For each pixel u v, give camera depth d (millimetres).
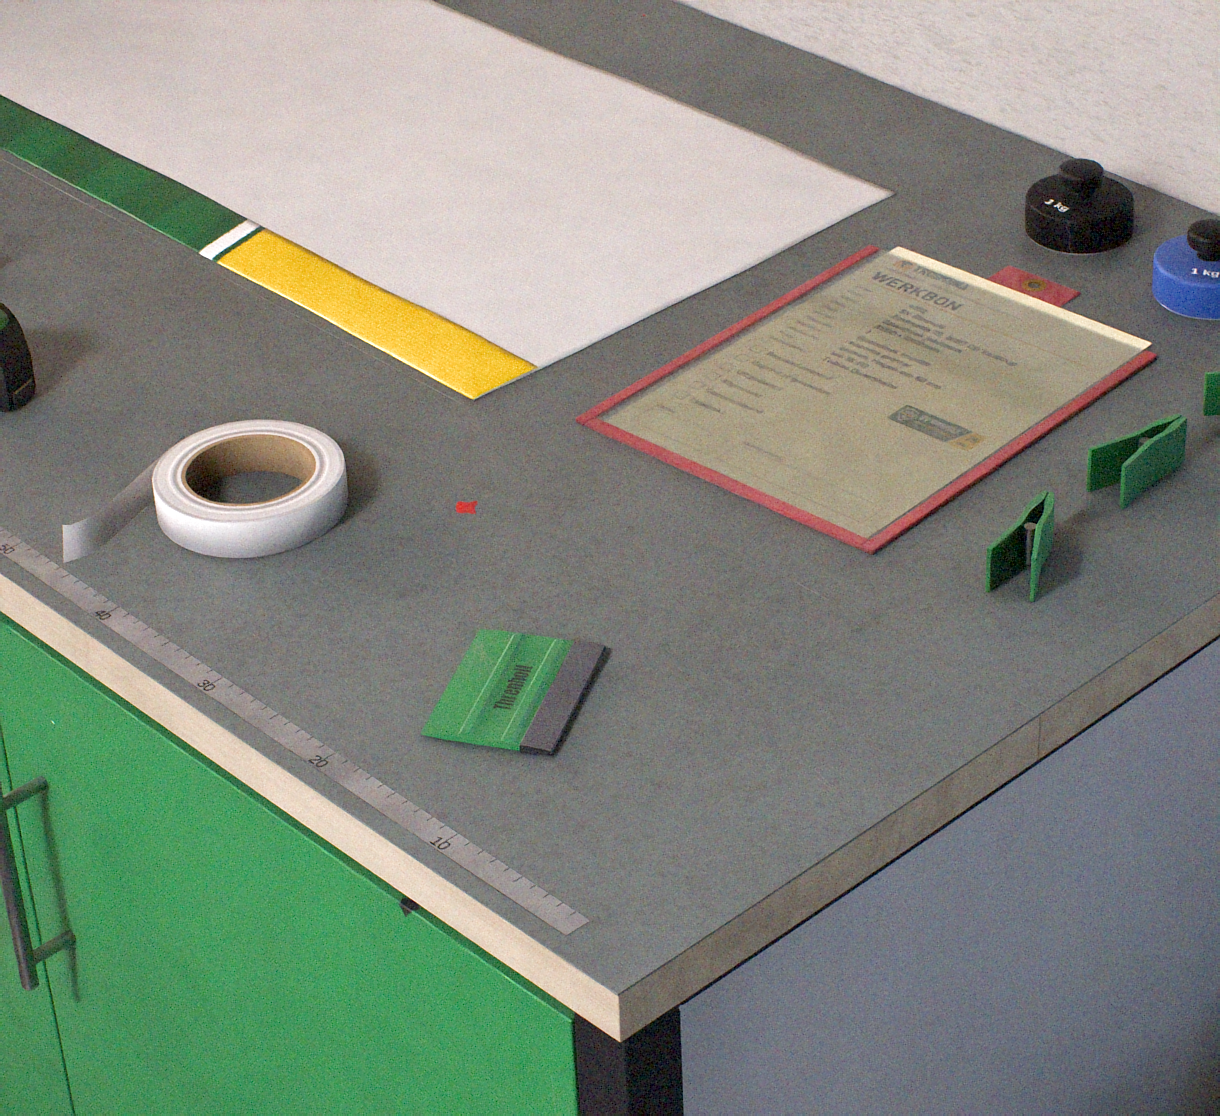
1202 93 2155
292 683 1750
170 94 2403
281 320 2097
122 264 2173
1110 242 2133
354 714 1724
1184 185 2202
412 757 1689
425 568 1842
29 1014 2192
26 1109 2276
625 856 1613
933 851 1814
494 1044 1701
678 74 2399
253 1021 1918
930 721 1700
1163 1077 2143
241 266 2160
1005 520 1863
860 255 2137
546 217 2206
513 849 1621
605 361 2036
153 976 2002
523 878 1600
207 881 1884
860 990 1816
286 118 2358
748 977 1728
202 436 1927
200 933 1922
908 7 2334
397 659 1766
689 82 2386
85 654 1812
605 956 1548
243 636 1790
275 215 2224
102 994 2078
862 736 1691
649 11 2501
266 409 2000
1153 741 1950
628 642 1772
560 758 1684
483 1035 1706
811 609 1793
